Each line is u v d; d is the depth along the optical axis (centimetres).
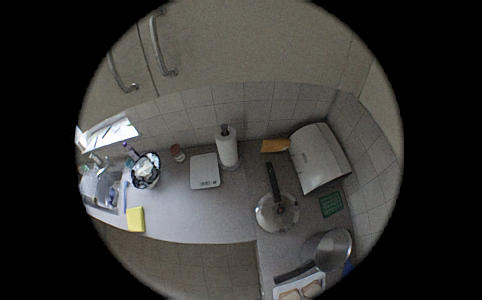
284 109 71.2
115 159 81.7
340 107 61.4
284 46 17.0
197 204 64.7
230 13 11.6
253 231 56.3
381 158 34.2
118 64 12.6
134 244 104.7
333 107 68.2
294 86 58.7
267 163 74.2
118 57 11.4
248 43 16.6
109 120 74.9
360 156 50.0
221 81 22.3
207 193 68.4
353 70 18.9
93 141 69.5
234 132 60.8
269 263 45.5
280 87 59.1
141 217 55.4
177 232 54.8
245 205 64.4
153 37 9.6
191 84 21.7
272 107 69.4
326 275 34.2
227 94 59.9
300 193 66.3
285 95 63.3
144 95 20.6
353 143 55.1
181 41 14.3
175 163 79.4
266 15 12.0
